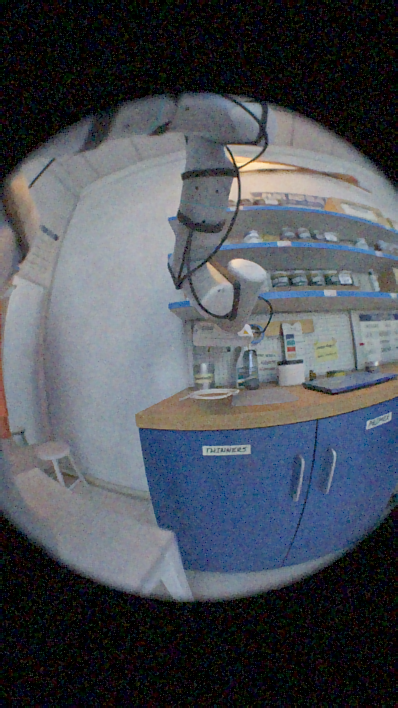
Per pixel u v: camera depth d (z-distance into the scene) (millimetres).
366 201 884
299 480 331
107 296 1245
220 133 153
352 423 349
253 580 287
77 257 1379
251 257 881
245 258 892
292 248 766
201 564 365
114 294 1233
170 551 115
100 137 74
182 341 1102
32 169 676
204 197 275
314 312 960
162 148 1163
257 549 342
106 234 1333
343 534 269
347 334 903
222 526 382
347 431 350
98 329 1232
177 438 437
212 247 383
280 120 643
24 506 71
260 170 1075
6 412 515
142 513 868
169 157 1291
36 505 116
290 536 329
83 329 1264
